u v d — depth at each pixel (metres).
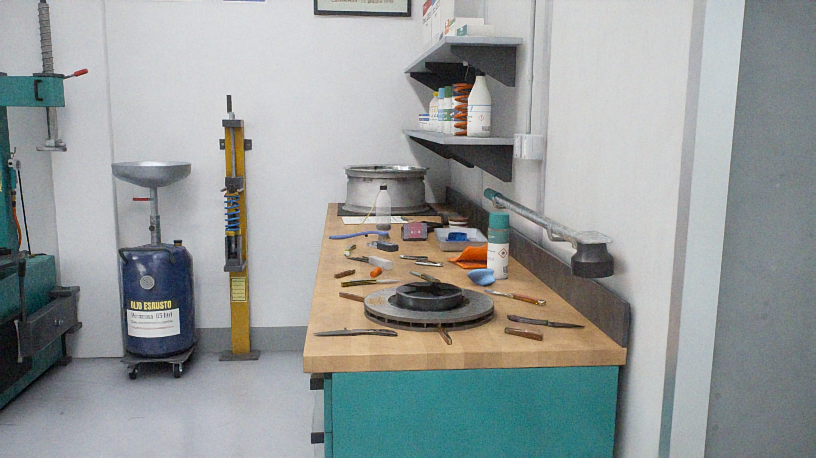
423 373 1.426
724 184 1.203
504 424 1.463
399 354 1.414
